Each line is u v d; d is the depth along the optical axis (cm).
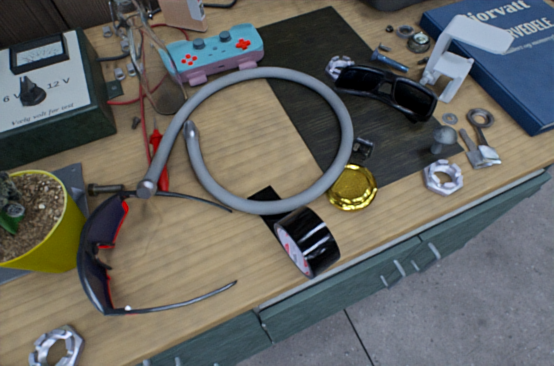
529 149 46.4
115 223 40.7
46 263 34.2
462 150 46.3
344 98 52.0
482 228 97.6
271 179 45.0
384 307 120.7
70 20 63.3
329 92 50.5
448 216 69.7
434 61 49.2
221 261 39.3
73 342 34.0
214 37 55.1
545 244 131.2
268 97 52.9
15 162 46.2
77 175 45.9
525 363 110.4
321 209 42.5
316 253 32.9
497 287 123.2
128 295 37.6
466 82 53.4
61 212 32.9
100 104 46.1
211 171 46.0
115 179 45.7
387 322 118.1
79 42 51.9
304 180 44.8
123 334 35.5
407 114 46.8
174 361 55.6
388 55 57.3
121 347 34.9
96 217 36.8
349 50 57.9
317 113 50.6
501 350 112.6
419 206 42.3
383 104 51.1
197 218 42.3
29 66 48.1
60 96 45.8
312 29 61.2
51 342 35.0
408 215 41.7
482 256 129.4
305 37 60.0
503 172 44.6
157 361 49.7
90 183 45.5
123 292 37.8
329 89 50.8
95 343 35.2
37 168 47.0
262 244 40.3
